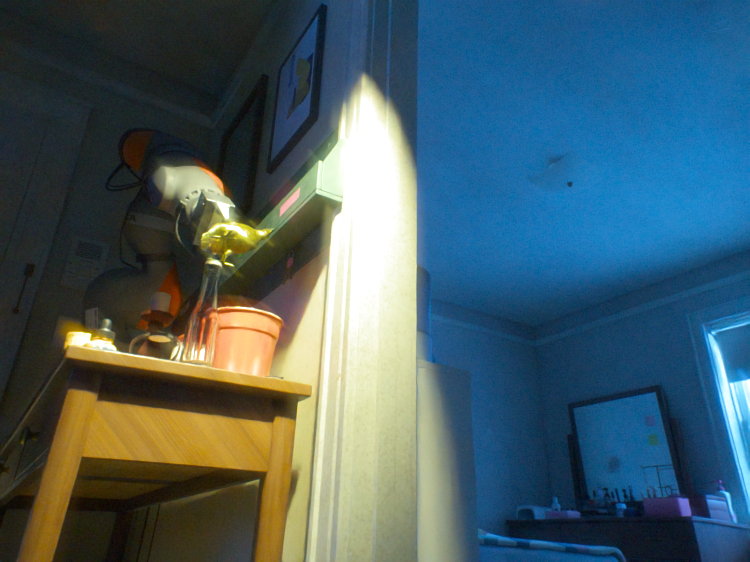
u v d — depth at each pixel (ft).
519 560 6.587
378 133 4.238
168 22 8.125
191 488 4.669
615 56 8.417
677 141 10.010
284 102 5.994
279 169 5.756
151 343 4.648
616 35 8.102
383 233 3.889
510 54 8.400
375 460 3.288
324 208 4.203
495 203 11.786
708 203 11.628
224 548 4.439
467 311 16.623
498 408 15.934
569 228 12.578
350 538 3.081
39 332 6.920
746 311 12.844
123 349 5.287
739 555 11.365
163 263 5.662
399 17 4.754
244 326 3.965
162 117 8.713
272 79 6.827
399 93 4.443
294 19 6.647
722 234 12.650
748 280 13.036
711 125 9.658
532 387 16.853
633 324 15.012
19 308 6.860
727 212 11.897
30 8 8.069
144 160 5.347
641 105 9.266
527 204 11.789
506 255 13.745
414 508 3.346
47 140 7.755
